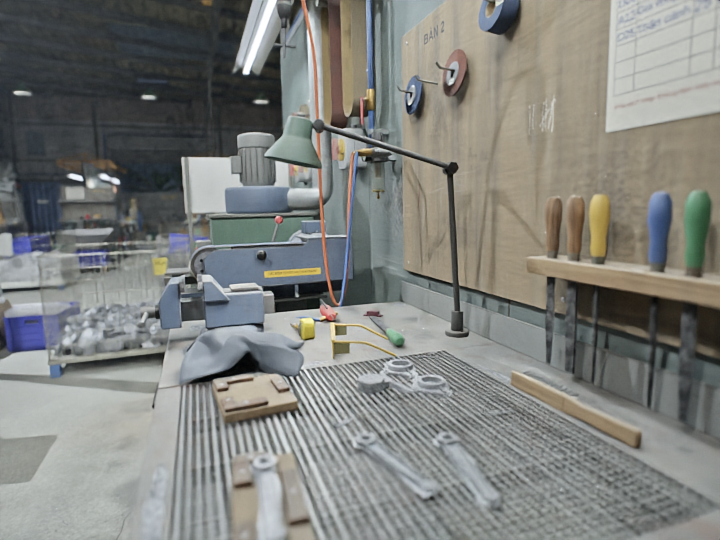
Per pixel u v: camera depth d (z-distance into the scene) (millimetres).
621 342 806
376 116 1790
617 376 794
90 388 3204
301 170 2542
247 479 530
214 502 535
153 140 16329
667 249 699
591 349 843
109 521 1821
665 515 490
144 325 1050
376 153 1515
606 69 781
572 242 800
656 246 654
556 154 900
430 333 1205
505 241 1065
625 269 696
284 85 3428
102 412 2815
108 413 2799
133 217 18243
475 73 1134
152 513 509
